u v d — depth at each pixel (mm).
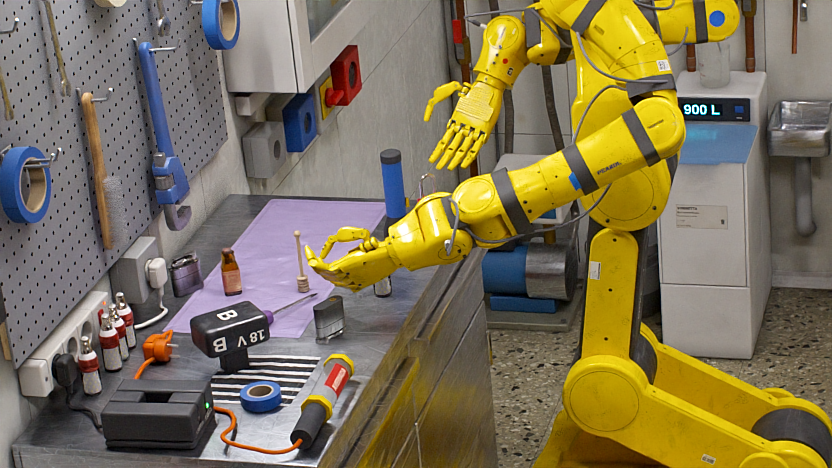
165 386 3128
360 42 4687
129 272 3439
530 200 3246
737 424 3927
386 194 3631
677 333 5043
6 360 3119
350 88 4374
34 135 3120
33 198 3077
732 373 4973
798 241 5329
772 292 5342
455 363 3700
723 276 4945
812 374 4933
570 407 3801
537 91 5353
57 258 3208
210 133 3783
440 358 3604
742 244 4896
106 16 3346
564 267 5220
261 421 3125
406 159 5059
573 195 3255
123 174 3429
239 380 3245
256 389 3186
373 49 4780
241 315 3242
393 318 3399
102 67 3338
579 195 3261
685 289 4987
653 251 5192
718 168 4831
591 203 3619
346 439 3113
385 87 4877
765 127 5117
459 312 3714
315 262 3344
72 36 3231
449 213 3267
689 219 4906
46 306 3177
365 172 4754
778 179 5273
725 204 4864
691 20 3734
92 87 3305
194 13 3692
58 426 3168
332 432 3075
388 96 4901
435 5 5254
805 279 5360
